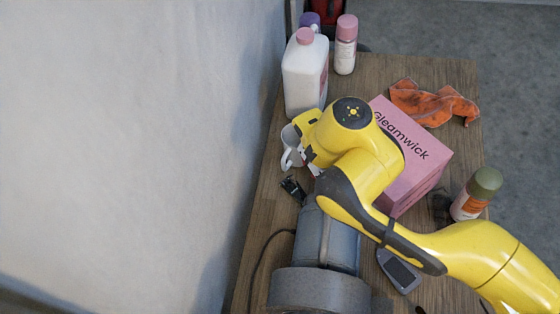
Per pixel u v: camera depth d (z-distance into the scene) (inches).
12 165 13.42
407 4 112.06
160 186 24.53
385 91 52.34
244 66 40.89
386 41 105.80
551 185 83.33
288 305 31.90
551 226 79.16
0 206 13.12
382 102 43.20
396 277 39.80
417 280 39.43
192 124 28.66
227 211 40.36
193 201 30.43
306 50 42.79
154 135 23.11
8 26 12.66
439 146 40.14
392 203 38.05
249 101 44.64
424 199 44.72
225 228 40.37
